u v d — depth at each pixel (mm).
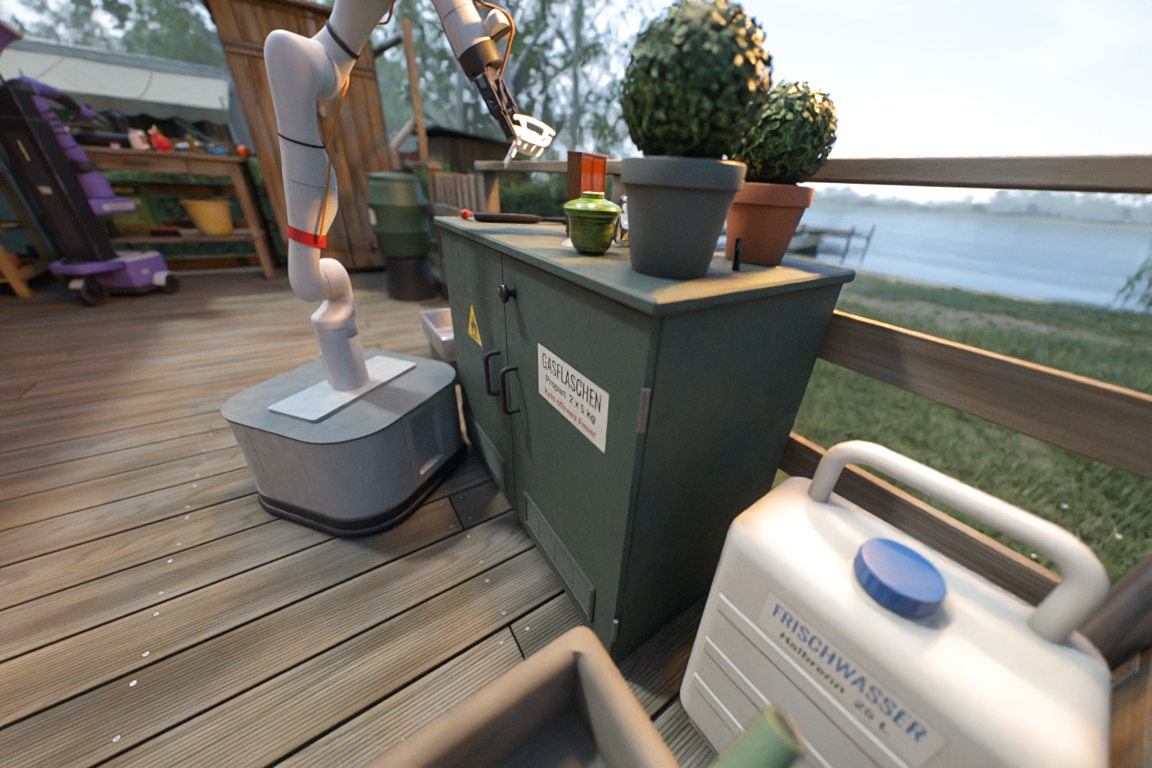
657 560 665
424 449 1099
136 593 823
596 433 566
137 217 2758
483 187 1803
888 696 365
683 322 442
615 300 444
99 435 1271
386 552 947
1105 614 447
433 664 737
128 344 1887
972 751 319
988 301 6586
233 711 656
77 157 2235
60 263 2215
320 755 614
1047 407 500
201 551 920
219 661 721
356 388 1035
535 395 726
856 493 726
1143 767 355
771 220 569
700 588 854
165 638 750
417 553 950
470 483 1176
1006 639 360
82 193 2211
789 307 569
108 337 1944
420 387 1083
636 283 445
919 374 604
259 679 699
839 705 410
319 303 2623
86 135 2341
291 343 2014
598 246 587
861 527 474
